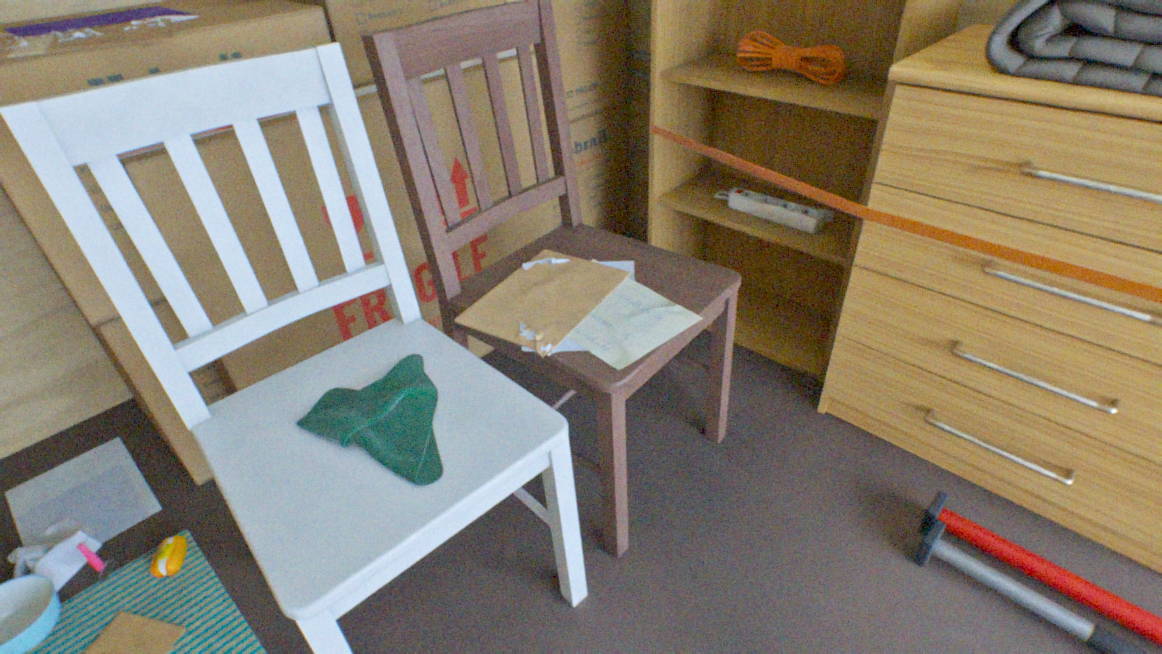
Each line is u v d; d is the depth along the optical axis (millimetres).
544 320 1118
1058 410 1127
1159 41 849
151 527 1350
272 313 986
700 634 1109
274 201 942
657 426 1530
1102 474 1124
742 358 1728
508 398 960
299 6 1262
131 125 792
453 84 1109
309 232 1270
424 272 1522
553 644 1106
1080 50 894
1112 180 923
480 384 990
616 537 1200
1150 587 1143
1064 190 970
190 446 1389
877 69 1450
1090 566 1182
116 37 1037
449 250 1165
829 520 1290
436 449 877
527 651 1098
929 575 1181
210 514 1372
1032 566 1135
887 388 1355
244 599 1203
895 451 1433
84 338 1569
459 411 941
